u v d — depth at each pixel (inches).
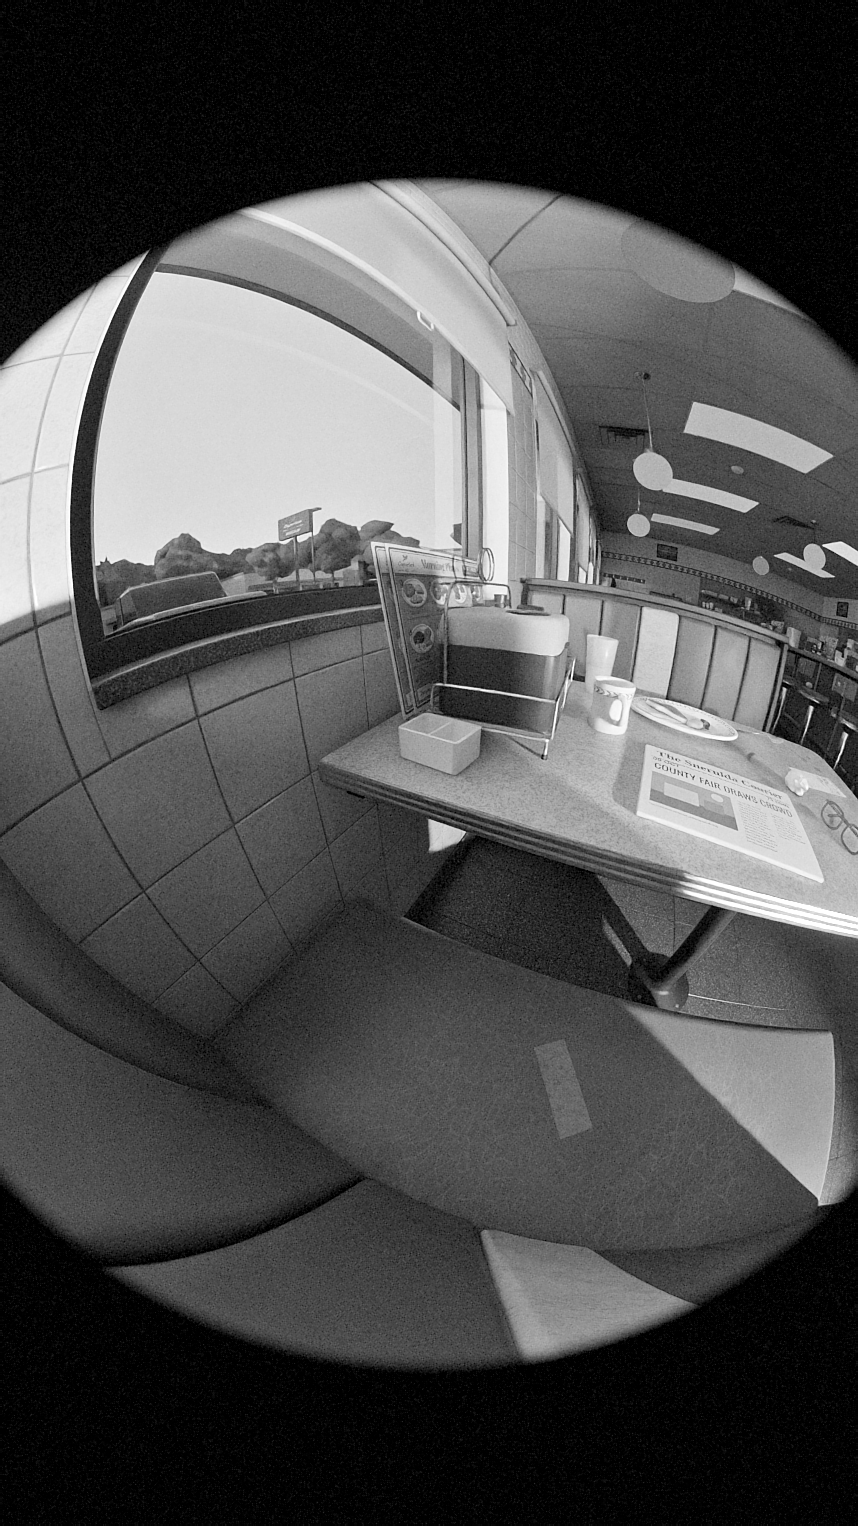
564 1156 8.62
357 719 23.31
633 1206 4.70
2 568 3.01
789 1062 7.58
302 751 19.46
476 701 19.58
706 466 62.62
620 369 31.58
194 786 13.46
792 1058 7.67
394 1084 13.05
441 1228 4.60
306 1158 6.75
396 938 21.64
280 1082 12.34
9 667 4.65
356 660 21.55
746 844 11.51
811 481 29.11
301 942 22.99
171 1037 8.82
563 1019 15.87
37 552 4.08
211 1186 2.26
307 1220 2.84
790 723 94.70
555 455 51.57
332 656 19.53
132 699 9.81
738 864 10.90
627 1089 11.16
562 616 18.36
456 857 50.74
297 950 22.64
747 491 63.63
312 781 20.92
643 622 40.56
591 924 40.79
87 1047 3.27
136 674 9.28
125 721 9.74
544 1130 10.18
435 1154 9.54
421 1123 11.11
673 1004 27.71
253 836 17.38
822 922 7.39
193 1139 3.57
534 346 29.66
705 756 19.89
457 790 16.70
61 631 6.24
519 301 17.11
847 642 107.10
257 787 17.00
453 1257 2.65
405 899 38.34
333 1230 2.75
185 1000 13.64
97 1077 2.72
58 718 7.06
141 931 11.32
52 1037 2.32
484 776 17.81
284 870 20.13
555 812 15.00
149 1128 2.69
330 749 21.62
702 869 11.06
